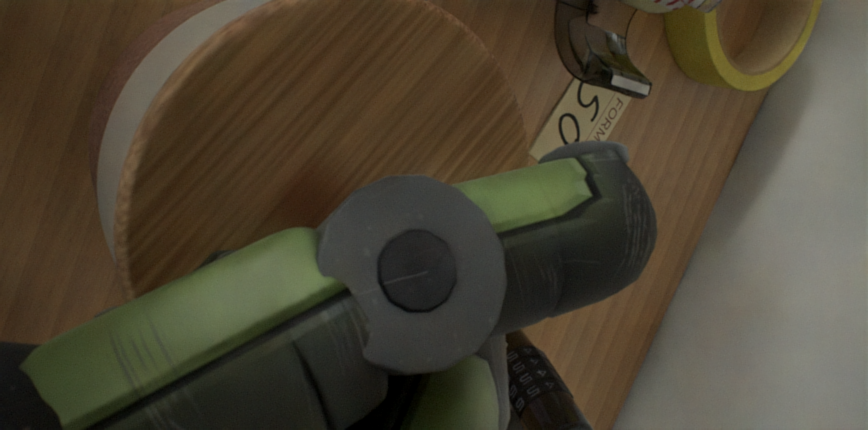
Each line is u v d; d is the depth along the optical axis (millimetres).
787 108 404
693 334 403
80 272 222
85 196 217
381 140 140
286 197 132
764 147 407
